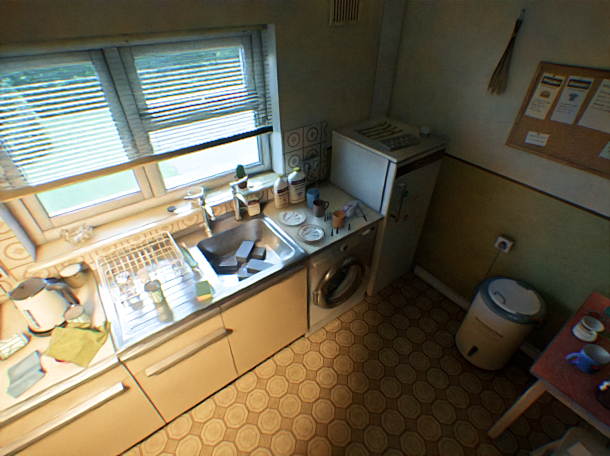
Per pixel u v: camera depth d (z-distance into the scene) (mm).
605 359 1311
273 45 1650
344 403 1964
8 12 1036
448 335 2344
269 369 2139
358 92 2147
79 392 1287
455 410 1931
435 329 2385
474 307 1998
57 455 1390
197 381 1740
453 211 2289
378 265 2309
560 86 1525
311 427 1858
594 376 1342
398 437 1816
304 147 2097
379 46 2053
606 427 1197
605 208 1567
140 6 1231
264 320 1833
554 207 1750
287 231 1894
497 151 1885
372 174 1970
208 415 1910
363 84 2137
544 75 1560
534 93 1621
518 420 1885
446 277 2577
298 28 1662
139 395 1514
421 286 2724
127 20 1229
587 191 1601
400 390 2027
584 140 1529
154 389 1558
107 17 1189
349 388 2037
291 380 2079
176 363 1558
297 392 2018
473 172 2055
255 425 1867
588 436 1417
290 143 2010
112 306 1456
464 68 1860
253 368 2144
